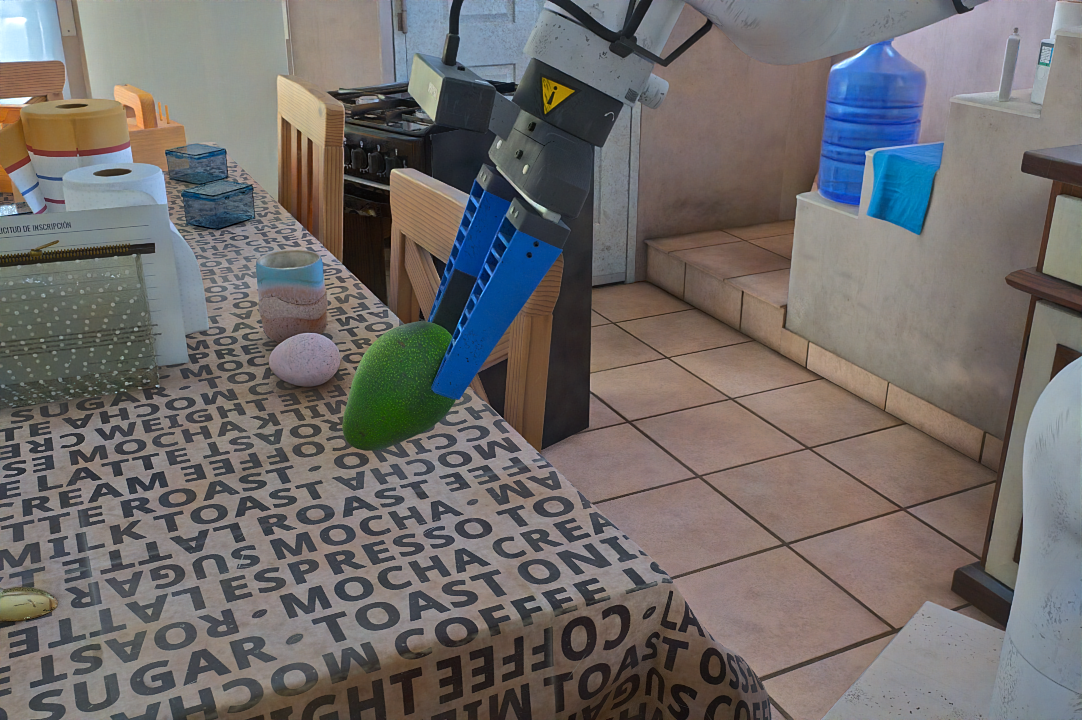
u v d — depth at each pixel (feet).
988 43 10.942
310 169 6.571
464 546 2.871
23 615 2.562
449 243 4.442
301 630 2.528
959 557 7.385
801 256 10.313
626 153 12.260
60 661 2.423
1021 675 1.777
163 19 10.678
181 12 10.622
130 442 3.436
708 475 8.468
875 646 6.482
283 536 2.917
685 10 11.948
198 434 3.490
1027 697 1.769
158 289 3.942
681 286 12.305
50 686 2.343
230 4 10.512
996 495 6.685
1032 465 1.711
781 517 7.877
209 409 3.667
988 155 8.100
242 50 10.672
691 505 8.037
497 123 2.059
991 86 11.000
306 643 2.478
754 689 2.958
